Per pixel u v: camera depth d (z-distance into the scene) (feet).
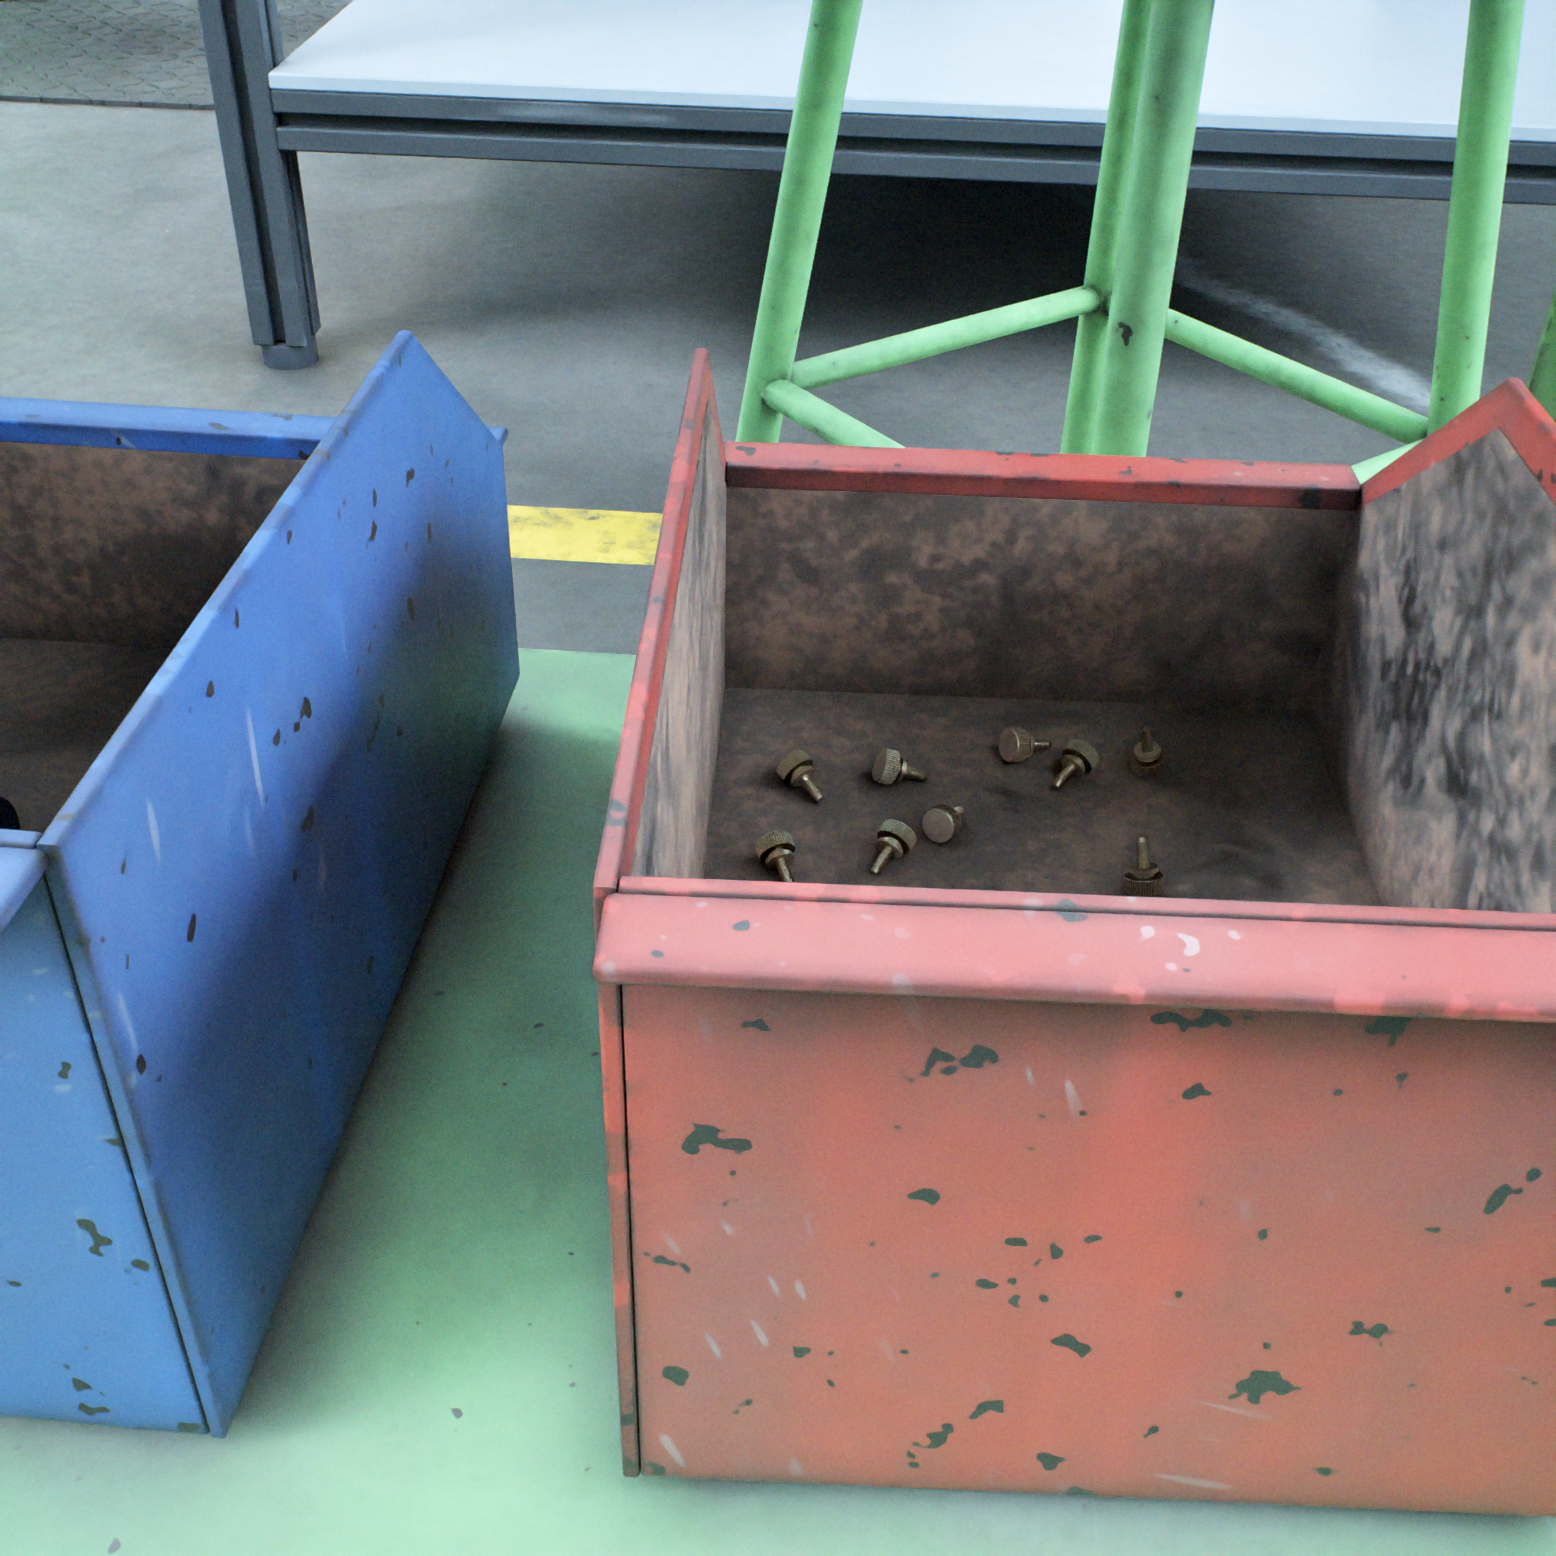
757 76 4.240
